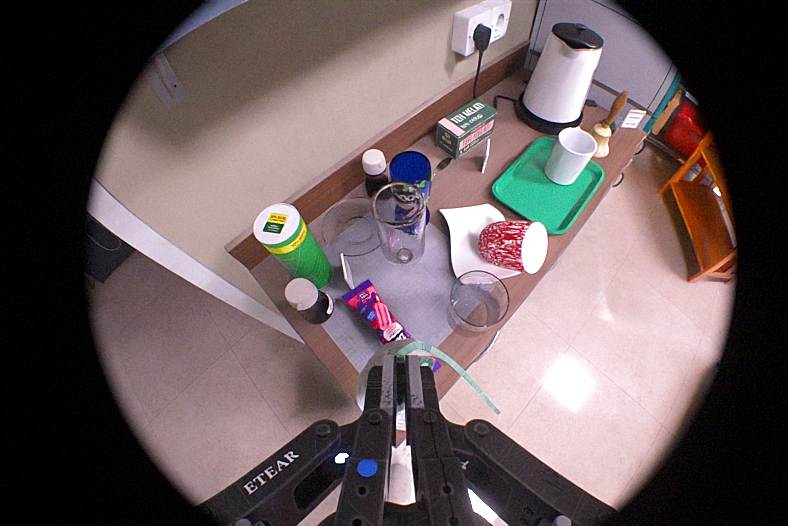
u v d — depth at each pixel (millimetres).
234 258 538
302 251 414
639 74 638
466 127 616
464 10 540
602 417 1170
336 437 94
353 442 97
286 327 847
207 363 1337
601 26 624
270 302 715
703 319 1329
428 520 67
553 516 70
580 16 645
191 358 1348
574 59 542
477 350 474
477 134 653
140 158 309
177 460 1123
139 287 1537
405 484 904
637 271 1476
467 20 526
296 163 509
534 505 75
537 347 1327
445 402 1238
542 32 753
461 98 714
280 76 384
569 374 1264
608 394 1212
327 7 362
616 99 556
